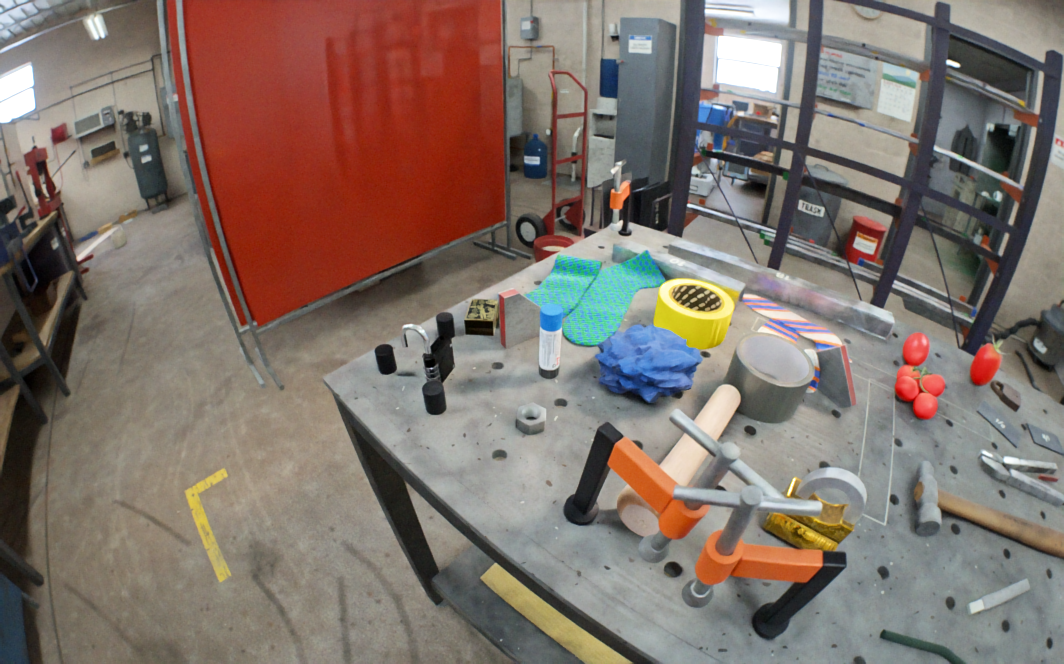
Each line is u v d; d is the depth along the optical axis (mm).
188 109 1139
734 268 698
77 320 2202
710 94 1854
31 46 2389
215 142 1275
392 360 514
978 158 3676
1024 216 775
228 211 1425
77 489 1044
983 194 2613
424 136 2023
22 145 2933
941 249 3285
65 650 488
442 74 1939
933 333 1923
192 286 2593
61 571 720
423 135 2016
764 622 230
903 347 497
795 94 2693
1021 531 185
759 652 218
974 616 157
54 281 2090
